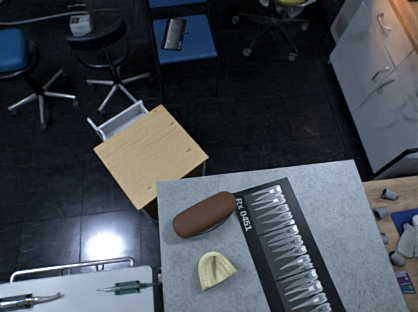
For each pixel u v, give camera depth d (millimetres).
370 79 1914
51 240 1819
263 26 2623
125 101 2257
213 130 2170
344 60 2189
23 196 1930
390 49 1709
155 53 1901
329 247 572
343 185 626
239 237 577
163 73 2377
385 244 1131
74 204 1917
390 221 1168
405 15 1585
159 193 610
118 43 1822
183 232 544
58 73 2225
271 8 2023
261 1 2250
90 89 2296
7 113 2189
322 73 2418
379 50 1801
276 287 539
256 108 2259
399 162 1193
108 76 2352
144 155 1449
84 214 1892
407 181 1241
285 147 2127
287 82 2370
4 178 1978
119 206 1919
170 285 538
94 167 2027
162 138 1490
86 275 959
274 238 576
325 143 2148
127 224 1873
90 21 2449
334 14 2551
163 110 1558
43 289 939
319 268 555
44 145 2087
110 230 1854
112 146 1465
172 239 572
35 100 2242
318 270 553
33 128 2142
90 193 1950
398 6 1613
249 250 566
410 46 1564
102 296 935
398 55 1653
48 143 2094
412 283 1075
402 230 1151
